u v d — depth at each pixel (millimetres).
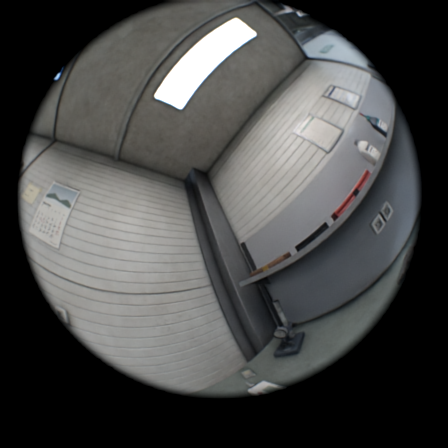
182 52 399
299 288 388
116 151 777
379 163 111
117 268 368
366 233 211
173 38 248
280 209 658
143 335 177
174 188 1170
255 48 442
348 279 211
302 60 482
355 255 228
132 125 723
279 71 660
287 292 432
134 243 540
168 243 702
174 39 261
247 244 741
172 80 568
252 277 413
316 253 404
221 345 289
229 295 617
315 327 162
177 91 657
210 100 828
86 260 253
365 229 221
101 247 369
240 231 851
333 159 416
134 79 433
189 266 668
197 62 501
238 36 313
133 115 666
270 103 873
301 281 398
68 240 210
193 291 543
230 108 936
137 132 791
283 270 506
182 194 1185
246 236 799
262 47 425
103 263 325
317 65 367
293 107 670
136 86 491
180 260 664
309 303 303
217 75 655
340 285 227
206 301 528
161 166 1138
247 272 646
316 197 469
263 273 385
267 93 872
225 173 1155
